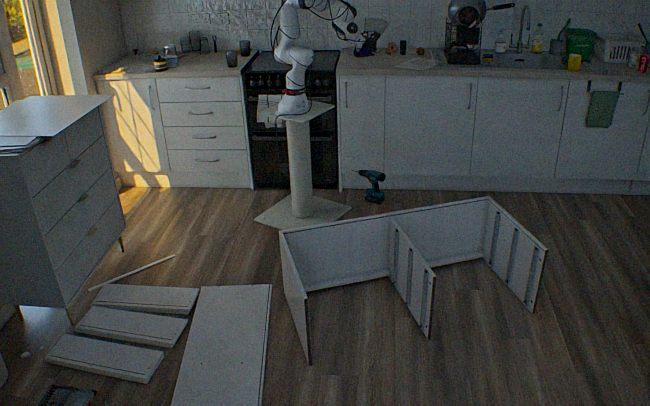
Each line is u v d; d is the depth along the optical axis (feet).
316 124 12.346
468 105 11.748
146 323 8.996
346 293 9.775
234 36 13.357
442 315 9.168
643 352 8.128
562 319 8.930
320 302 9.577
